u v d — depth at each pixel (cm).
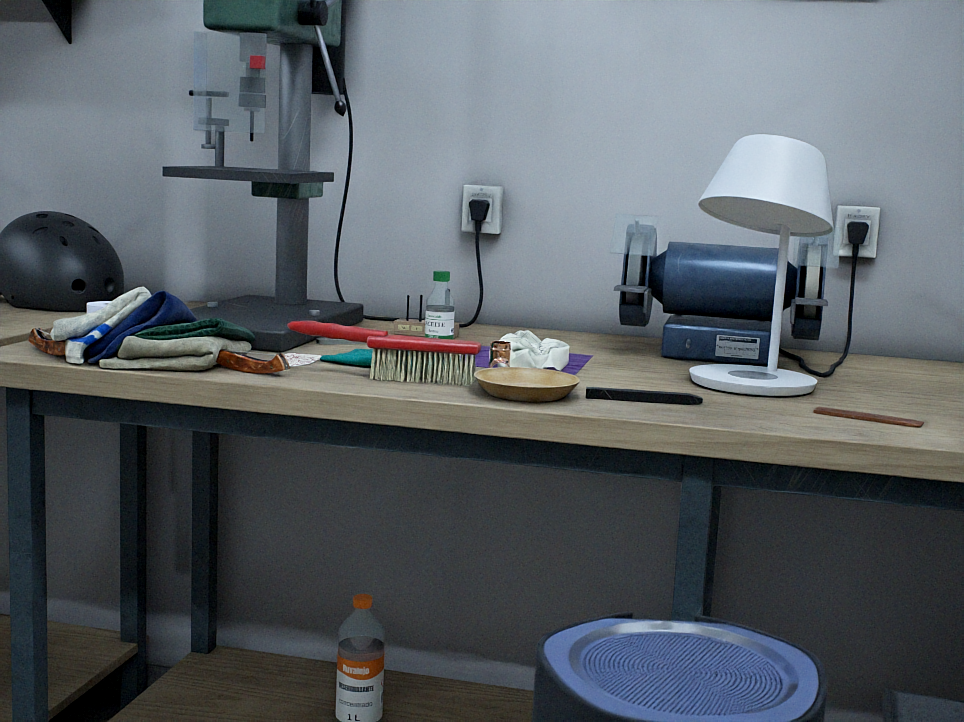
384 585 252.1
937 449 150.8
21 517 187.5
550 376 176.9
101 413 182.1
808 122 219.4
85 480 264.0
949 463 150.6
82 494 264.8
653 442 158.5
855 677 233.2
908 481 157.4
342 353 196.6
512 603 246.4
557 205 231.8
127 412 181.1
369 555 251.8
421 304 219.9
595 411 162.7
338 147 239.7
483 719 231.7
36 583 190.0
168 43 244.2
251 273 247.9
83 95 250.1
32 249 227.5
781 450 155.0
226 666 249.3
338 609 255.3
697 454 157.5
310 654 258.4
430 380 176.3
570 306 234.3
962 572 225.7
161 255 251.8
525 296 236.0
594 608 242.7
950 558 225.7
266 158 243.4
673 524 236.5
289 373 178.7
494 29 229.3
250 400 170.3
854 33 215.4
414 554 249.6
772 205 176.1
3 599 273.5
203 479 248.7
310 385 170.7
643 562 239.0
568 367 194.4
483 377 174.2
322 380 174.7
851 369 206.1
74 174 253.3
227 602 260.9
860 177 218.9
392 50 234.3
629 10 223.3
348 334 177.6
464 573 247.8
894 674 231.4
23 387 178.1
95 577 267.3
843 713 234.8
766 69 219.6
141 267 253.2
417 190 237.5
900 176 217.3
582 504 239.9
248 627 260.7
